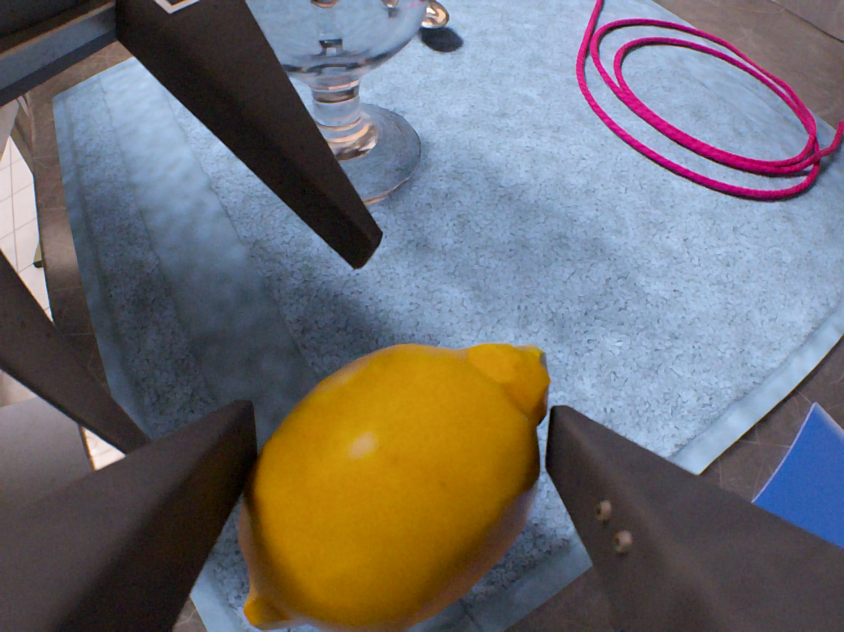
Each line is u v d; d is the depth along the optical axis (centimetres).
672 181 24.1
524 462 9.0
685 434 17.4
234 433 9.2
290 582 8.1
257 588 9.1
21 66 10.2
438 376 9.0
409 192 23.0
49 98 28.6
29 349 7.8
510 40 30.3
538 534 15.6
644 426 17.6
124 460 7.0
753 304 20.4
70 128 25.9
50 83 29.6
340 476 8.1
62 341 8.2
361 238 11.6
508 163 24.1
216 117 11.9
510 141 25.0
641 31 32.4
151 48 11.6
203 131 25.2
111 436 8.1
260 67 11.7
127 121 25.9
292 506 8.2
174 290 20.0
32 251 135.4
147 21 11.0
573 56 29.7
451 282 20.5
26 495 75.1
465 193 23.0
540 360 10.4
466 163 24.0
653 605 5.4
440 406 8.7
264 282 20.3
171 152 24.4
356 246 11.9
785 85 29.9
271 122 11.3
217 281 20.3
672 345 19.3
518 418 9.3
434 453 8.2
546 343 19.2
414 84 27.3
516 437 9.0
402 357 9.6
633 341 19.4
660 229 22.4
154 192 22.9
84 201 22.7
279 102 11.6
